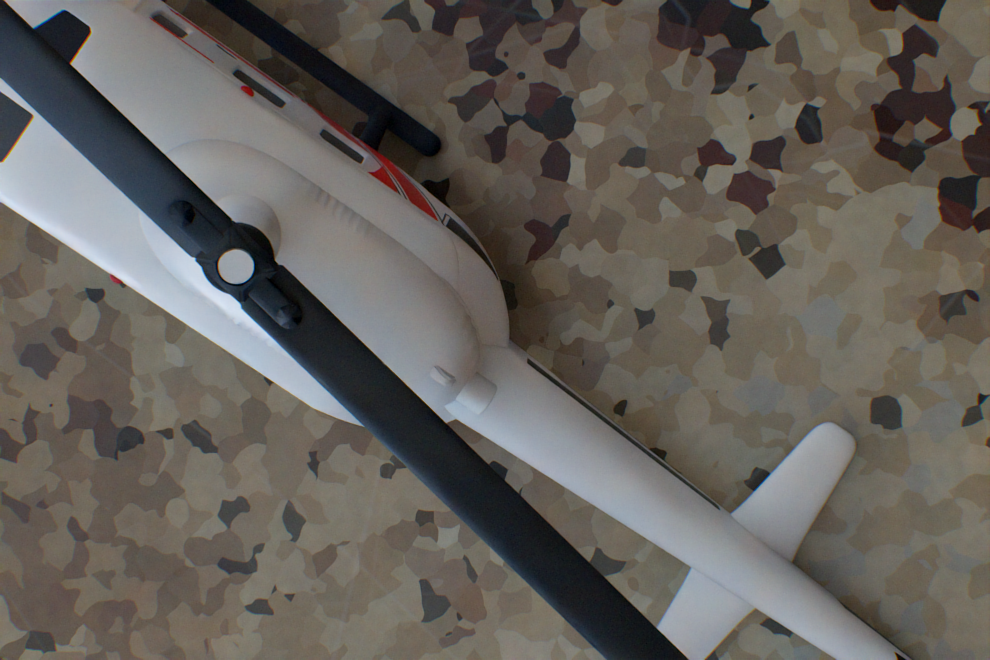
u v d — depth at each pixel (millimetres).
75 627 184
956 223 170
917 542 171
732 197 173
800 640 173
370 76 178
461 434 177
